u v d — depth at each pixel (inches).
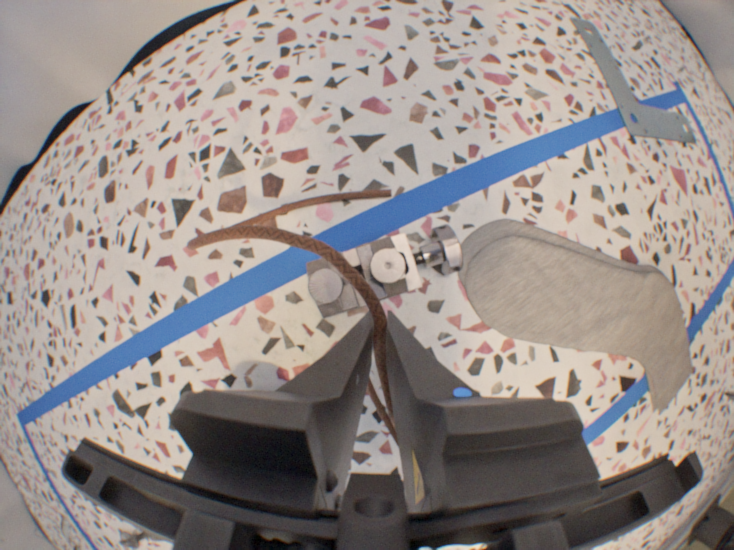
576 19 8.18
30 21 2.94
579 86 8.02
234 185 7.86
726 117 8.09
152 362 7.57
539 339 7.40
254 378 7.54
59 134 11.79
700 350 7.38
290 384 2.90
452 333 7.58
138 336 7.61
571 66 8.08
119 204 7.88
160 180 7.91
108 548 6.95
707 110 8.07
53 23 3.89
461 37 8.13
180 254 7.76
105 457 2.05
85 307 7.69
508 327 7.42
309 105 7.98
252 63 8.12
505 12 8.24
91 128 8.12
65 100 7.56
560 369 7.48
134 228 7.82
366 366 4.11
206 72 8.13
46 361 7.57
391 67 8.05
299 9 8.27
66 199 7.95
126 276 7.74
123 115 8.11
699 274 7.57
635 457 7.19
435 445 2.06
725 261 7.58
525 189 7.79
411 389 2.90
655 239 7.67
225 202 7.83
